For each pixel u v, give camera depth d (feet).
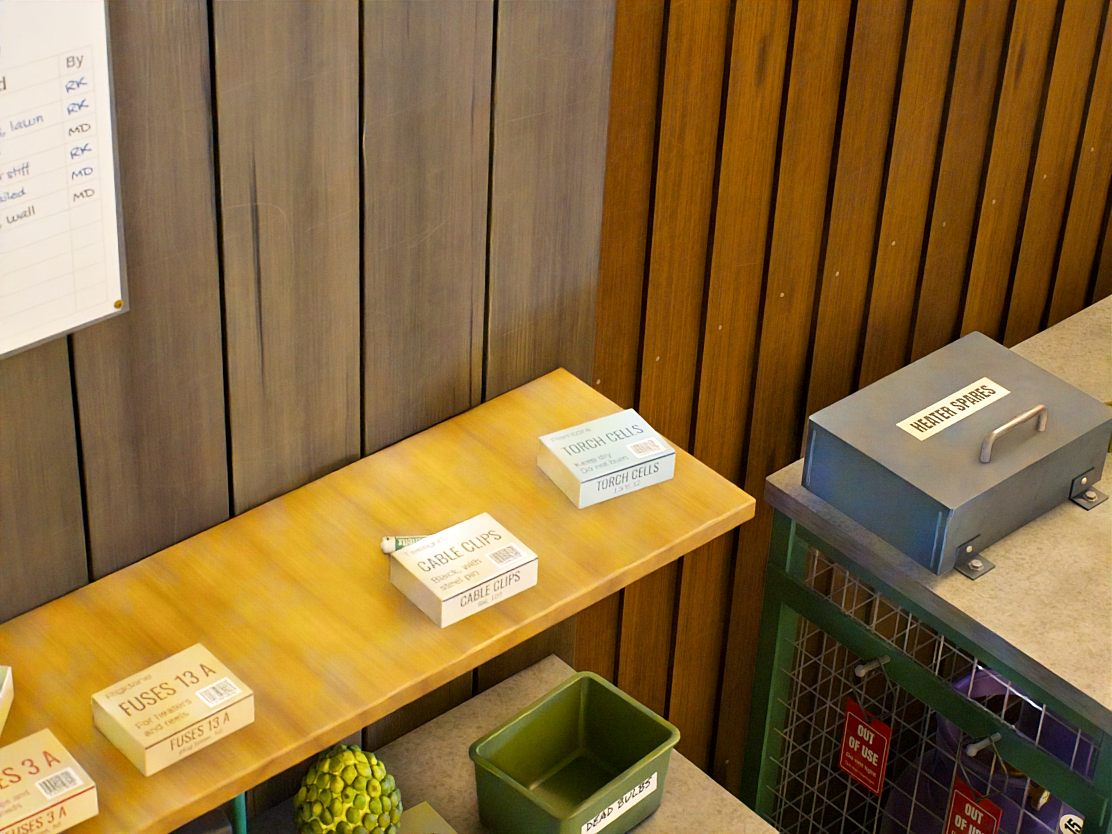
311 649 6.631
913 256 9.872
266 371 6.921
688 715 10.323
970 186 9.920
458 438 7.483
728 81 8.457
